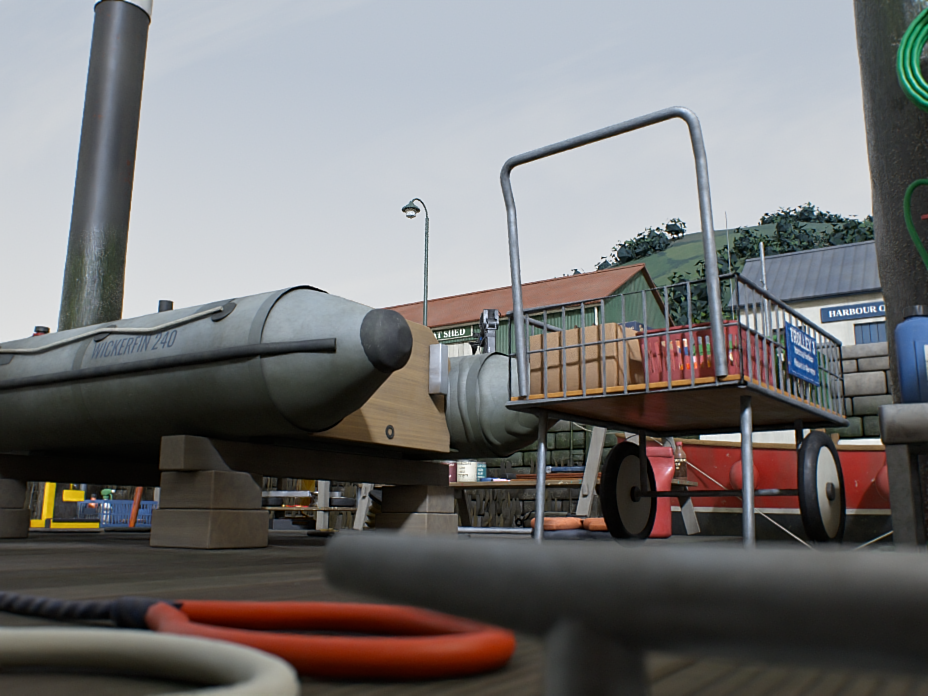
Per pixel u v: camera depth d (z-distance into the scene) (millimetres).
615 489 2197
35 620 625
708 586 196
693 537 3819
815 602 182
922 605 171
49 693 373
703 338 1689
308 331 1842
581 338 1864
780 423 2287
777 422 2265
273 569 1265
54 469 2854
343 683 401
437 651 408
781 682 412
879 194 2564
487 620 231
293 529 5063
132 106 6186
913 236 2204
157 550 1897
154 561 1438
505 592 223
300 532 4185
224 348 1891
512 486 4363
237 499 2056
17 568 1210
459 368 2726
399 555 248
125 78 6159
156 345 2053
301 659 404
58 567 1245
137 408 2103
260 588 927
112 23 6190
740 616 190
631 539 2238
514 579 223
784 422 2264
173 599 795
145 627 573
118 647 415
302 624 568
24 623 607
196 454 2030
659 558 207
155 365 2011
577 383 1851
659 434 2516
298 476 2328
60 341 2297
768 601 187
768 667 454
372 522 3285
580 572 214
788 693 386
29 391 2323
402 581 245
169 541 2026
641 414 2119
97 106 6050
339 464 2482
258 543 2088
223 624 566
